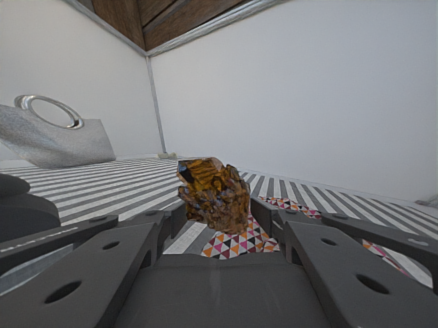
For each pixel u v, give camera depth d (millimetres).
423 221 265
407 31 266
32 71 383
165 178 377
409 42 271
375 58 301
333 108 379
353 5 283
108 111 579
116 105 597
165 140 898
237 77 472
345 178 449
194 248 143
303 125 438
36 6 352
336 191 417
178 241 151
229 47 440
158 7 582
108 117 588
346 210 281
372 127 357
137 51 589
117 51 530
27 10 344
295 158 504
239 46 424
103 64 508
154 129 821
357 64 319
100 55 492
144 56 620
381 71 306
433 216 297
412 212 307
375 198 387
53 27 386
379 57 298
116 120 620
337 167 445
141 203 226
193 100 619
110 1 554
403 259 158
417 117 311
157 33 649
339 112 377
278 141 506
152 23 641
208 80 533
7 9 323
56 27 390
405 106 312
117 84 571
